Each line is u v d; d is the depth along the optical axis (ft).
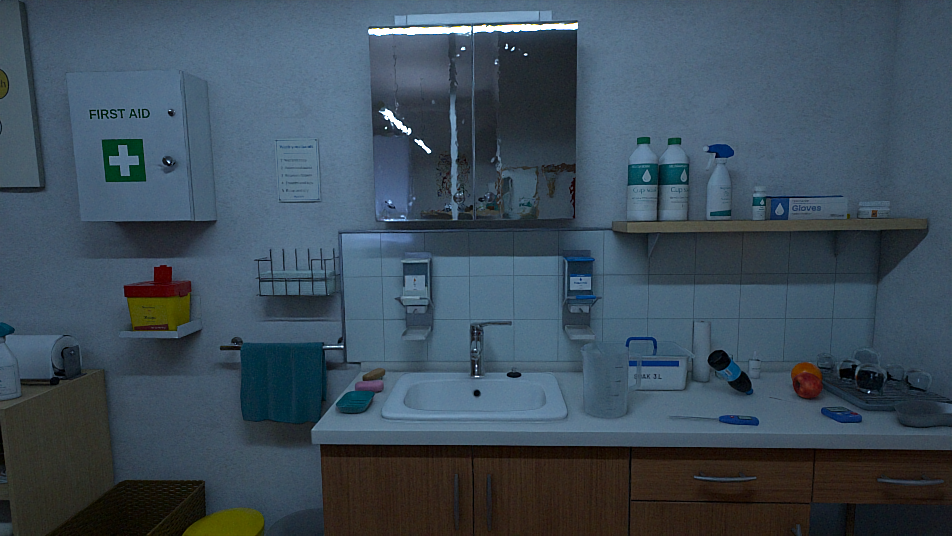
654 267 5.618
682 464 4.264
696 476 4.191
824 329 5.614
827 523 5.875
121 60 5.646
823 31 5.294
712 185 5.098
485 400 5.346
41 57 5.681
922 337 4.973
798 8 5.279
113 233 5.875
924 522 4.871
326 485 4.428
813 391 4.761
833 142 5.413
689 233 5.559
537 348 5.780
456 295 5.752
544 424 4.350
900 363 5.243
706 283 5.613
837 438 4.111
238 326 5.936
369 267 5.760
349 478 4.411
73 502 5.581
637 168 5.099
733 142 5.458
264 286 5.561
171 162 5.157
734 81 5.387
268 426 6.061
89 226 5.878
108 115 5.224
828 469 4.214
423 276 5.468
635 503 4.322
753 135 5.441
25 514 5.021
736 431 4.171
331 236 5.767
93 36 5.630
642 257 5.611
